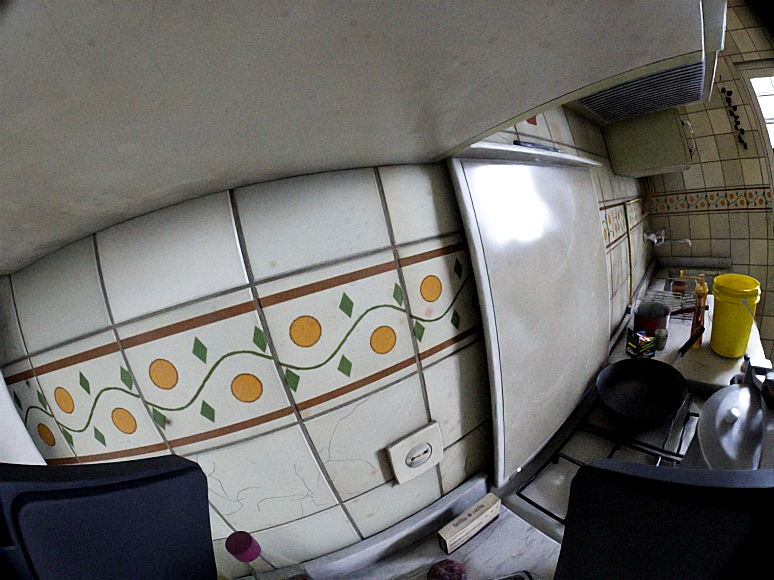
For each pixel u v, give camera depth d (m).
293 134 0.147
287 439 0.241
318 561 0.243
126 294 0.174
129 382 0.173
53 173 0.059
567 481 0.320
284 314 0.239
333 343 0.260
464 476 0.359
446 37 0.078
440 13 0.063
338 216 0.257
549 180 0.388
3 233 0.053
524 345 0.348
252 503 0.220
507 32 0.072
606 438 0.356
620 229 0.664
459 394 0.335
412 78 0.110
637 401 0.371
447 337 0.319
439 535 0.266
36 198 0.061
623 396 0.410
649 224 1.041
